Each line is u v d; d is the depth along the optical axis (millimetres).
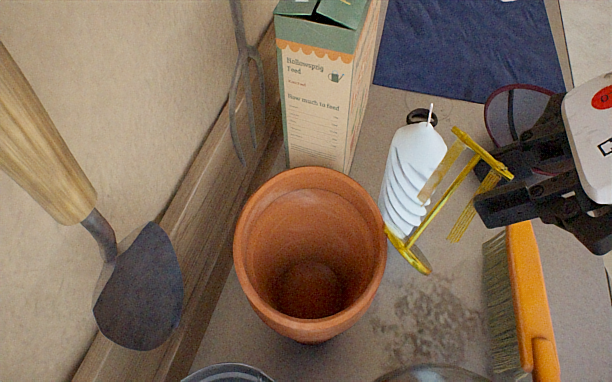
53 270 286
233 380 287
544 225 511
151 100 360
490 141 597
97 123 299
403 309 451
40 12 235
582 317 442
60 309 300
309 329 303
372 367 416
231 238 562
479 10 801
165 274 316
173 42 375
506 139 589
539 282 403
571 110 262
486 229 509
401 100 652
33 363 285
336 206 408
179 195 414
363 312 330
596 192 219
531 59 707
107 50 294
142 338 304
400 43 741
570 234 503
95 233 210
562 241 497
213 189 465
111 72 303
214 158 451
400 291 463
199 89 443
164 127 389
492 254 478
